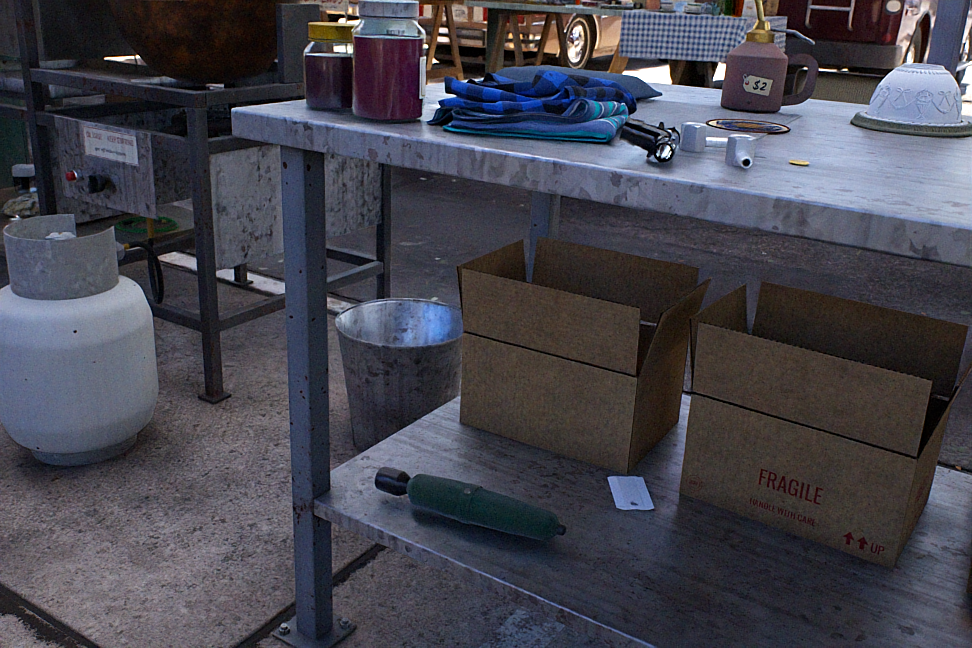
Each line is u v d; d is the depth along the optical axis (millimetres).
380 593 1513
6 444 1916
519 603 1147
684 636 1070
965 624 1112
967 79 10883
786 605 1131
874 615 1120
